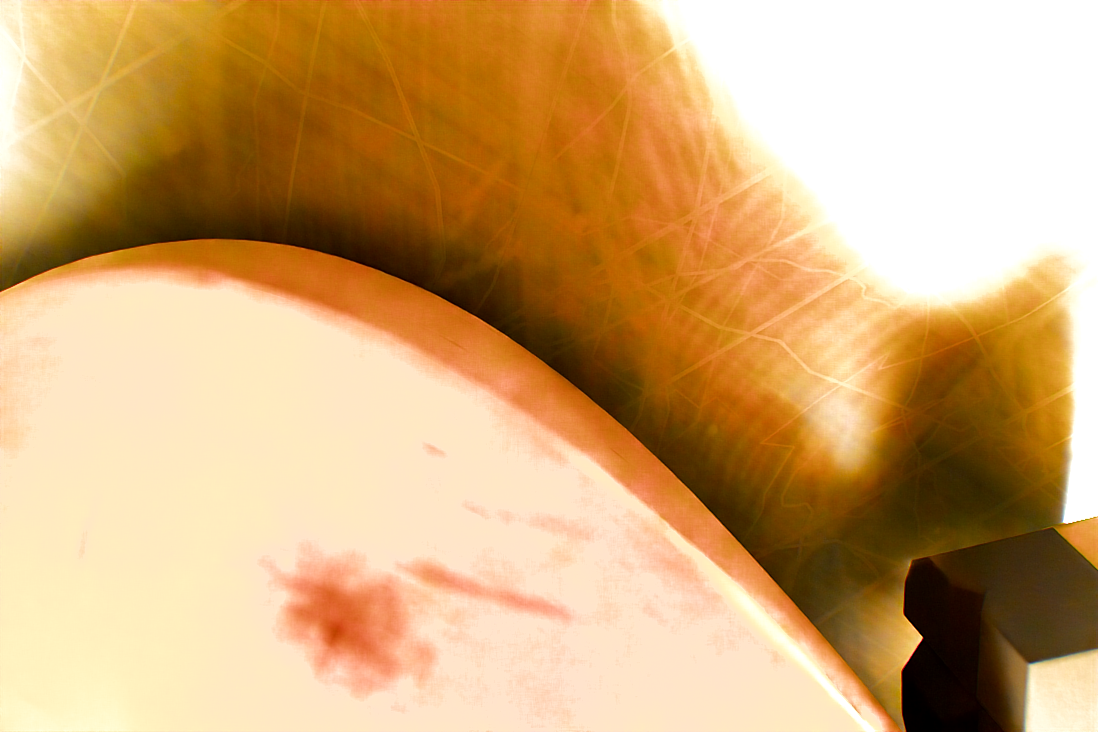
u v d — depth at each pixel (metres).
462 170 0.157
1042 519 0.174
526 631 0.137
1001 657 0.156
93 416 0.136
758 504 0.172
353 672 0.134
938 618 0.164
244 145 0.155
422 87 0.154
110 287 0.138
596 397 0.167
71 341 0.138
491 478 0.138
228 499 0.135
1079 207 0.161
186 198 0.157
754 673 0.142
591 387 0.166
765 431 0.169
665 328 0.164
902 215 0.161
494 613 0.136
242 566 0.134
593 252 0.161
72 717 0.134
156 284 0.137
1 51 0.150
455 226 0.159
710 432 0.169
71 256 0.158
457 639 0.136
